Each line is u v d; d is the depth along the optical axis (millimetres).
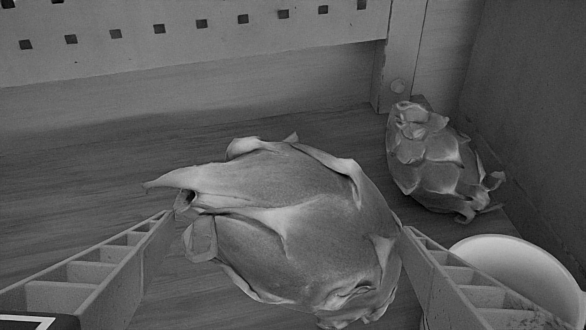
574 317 293
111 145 548
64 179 511
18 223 469
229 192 201
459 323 146
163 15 443
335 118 576
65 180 510
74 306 137
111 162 528
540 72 468
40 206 484
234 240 198
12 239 456
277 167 202
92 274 153
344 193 205
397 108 422
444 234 454
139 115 603
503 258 341
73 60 453
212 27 460
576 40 417
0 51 433
